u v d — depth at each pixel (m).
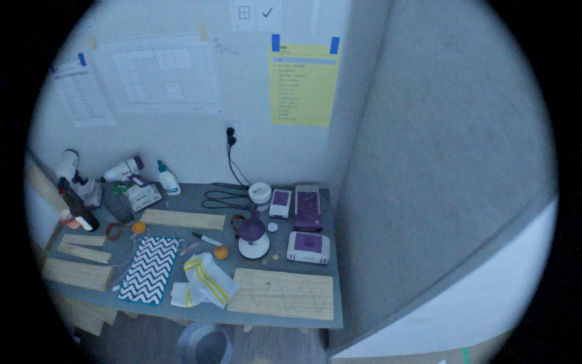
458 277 0.310
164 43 0.649
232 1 0.572
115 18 0.584
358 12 0.585
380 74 0.647
